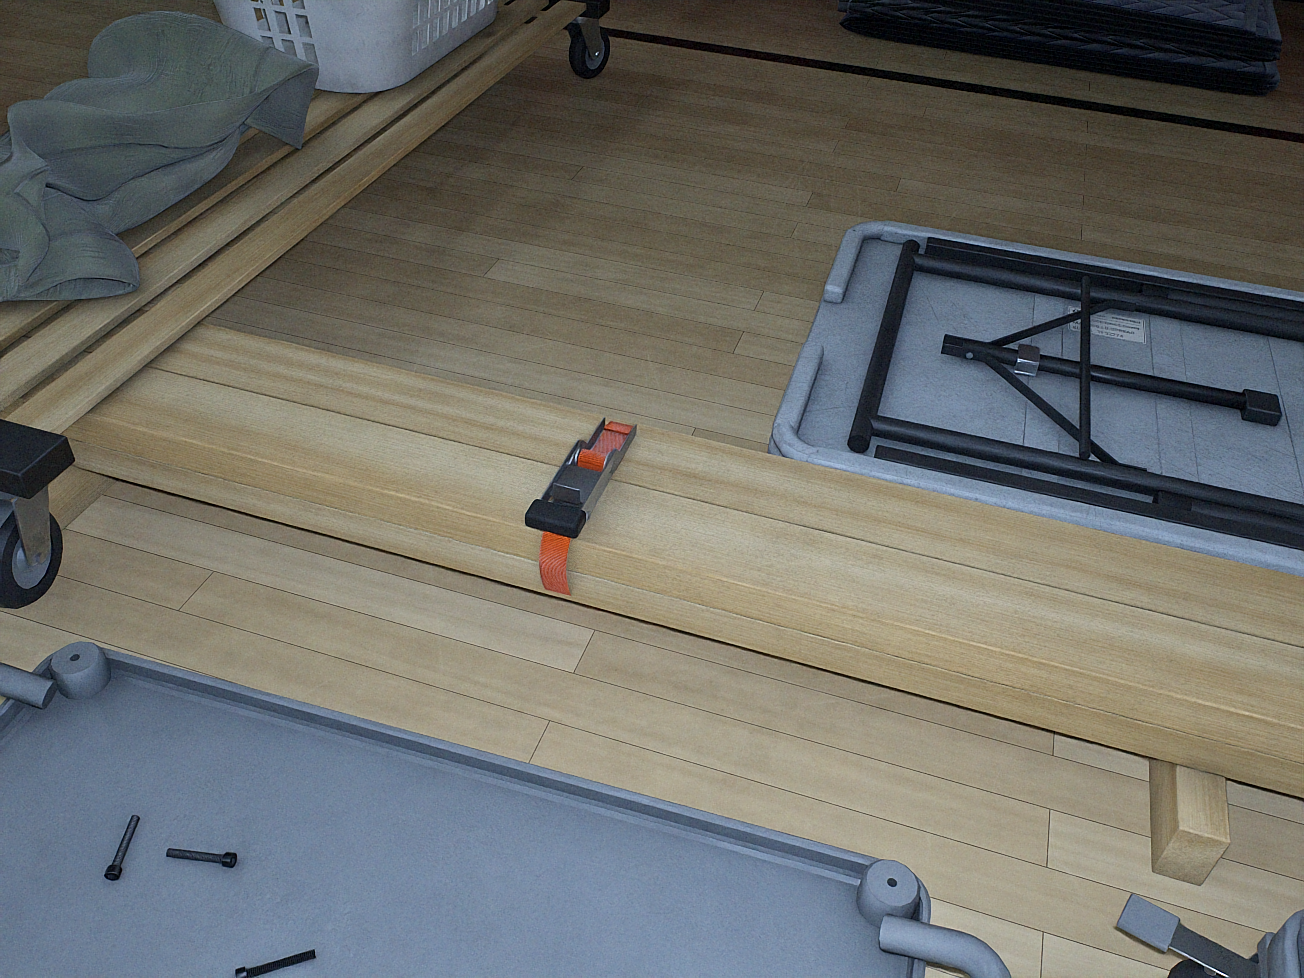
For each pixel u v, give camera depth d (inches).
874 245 64.06
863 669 36.54
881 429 49.22
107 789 33.24
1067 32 91.03
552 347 55.98
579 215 67.23
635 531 37.55
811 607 35.54
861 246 63.90
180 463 41.19
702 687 39.55
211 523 44.97
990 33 92.50
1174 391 52.78
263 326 56.31
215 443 40.20
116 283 46.60
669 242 65.08
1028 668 34.23
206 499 42.03
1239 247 67.77
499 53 70.59
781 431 48.46
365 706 38.26
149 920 30.17
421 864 31.80
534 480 39.38
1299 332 57.34
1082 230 68.62
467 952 29.87
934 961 29.06
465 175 70.81
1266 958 27.62
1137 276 60.77
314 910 30.59
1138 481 47.08
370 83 64.10
